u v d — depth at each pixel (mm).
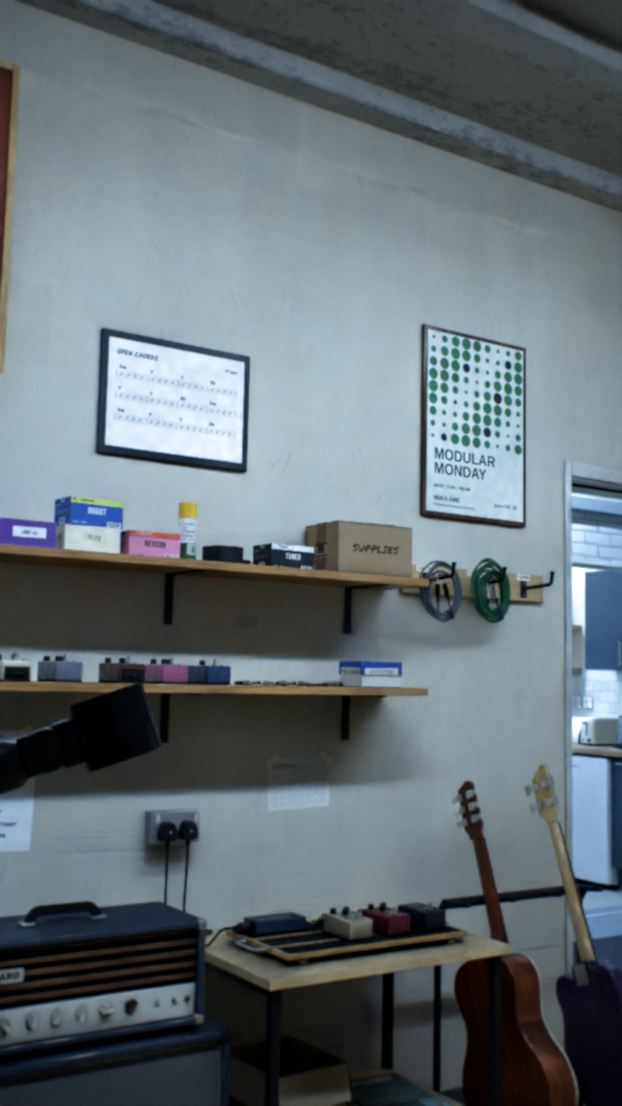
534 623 3881
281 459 3370
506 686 3788
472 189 3884
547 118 3738
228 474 3266
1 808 2830
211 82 3341
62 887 2901
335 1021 3317
